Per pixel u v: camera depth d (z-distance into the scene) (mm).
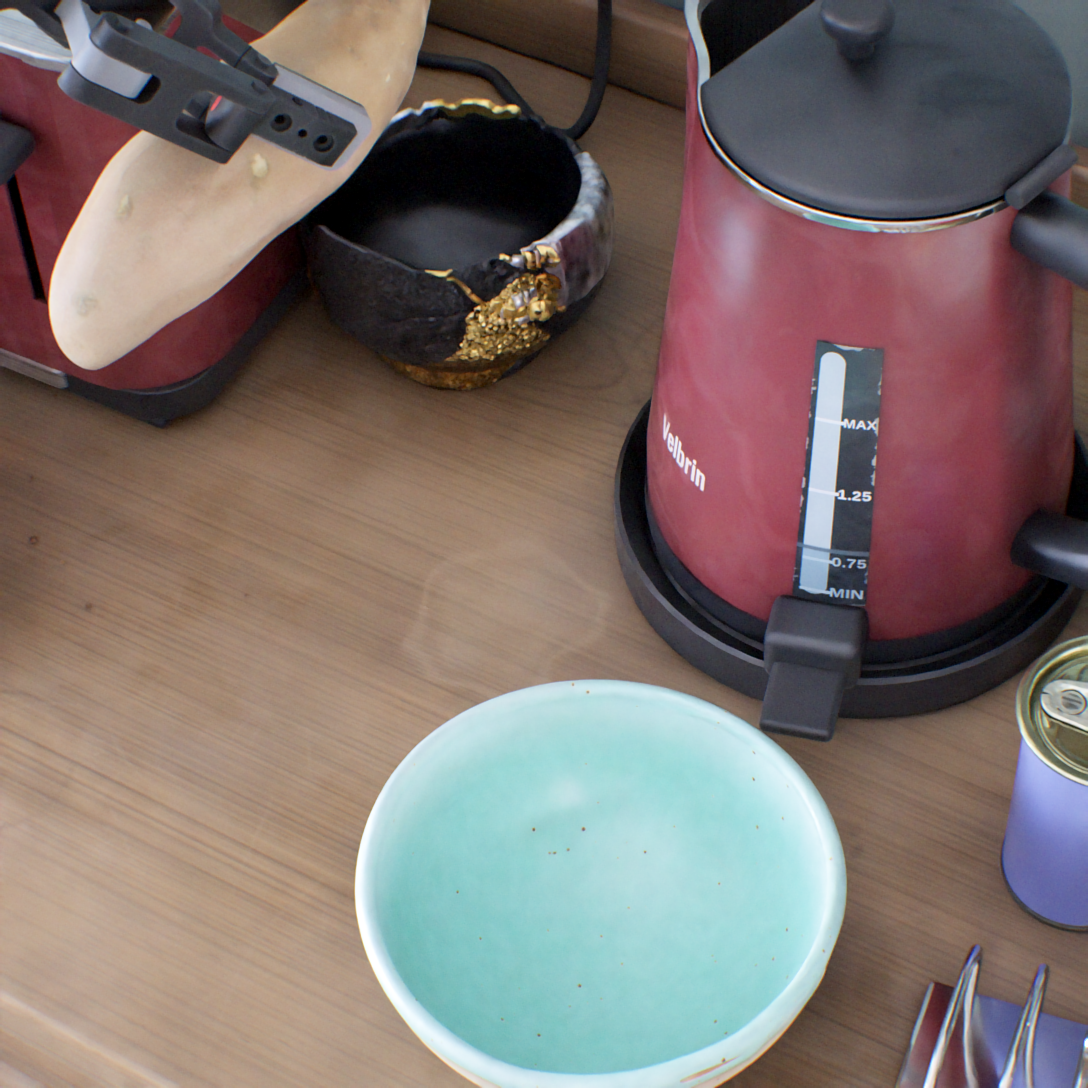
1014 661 972
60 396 1090
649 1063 867
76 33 752
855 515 910
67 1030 905
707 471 934
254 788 965
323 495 1050
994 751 961
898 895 925
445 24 1220
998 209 829
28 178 980
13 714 990
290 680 994
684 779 910
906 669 964
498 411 1074
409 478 1054
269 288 1078
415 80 1203
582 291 1041
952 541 924
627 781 916
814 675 935
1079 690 866
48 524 1047
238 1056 896
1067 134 846
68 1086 1009
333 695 989
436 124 1081
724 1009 876
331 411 1078
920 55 854
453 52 1214
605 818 919
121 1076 900
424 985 869
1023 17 872
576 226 1019
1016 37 862
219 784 966
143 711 988
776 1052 889
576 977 900
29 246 1038
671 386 940
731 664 971
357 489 1051
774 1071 884
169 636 1010
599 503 1042
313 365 1094
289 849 948
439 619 1009
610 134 1174
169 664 1001
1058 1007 894
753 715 976
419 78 1203
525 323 1038
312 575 1025
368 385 1086
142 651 1006
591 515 1038
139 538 1040
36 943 927
